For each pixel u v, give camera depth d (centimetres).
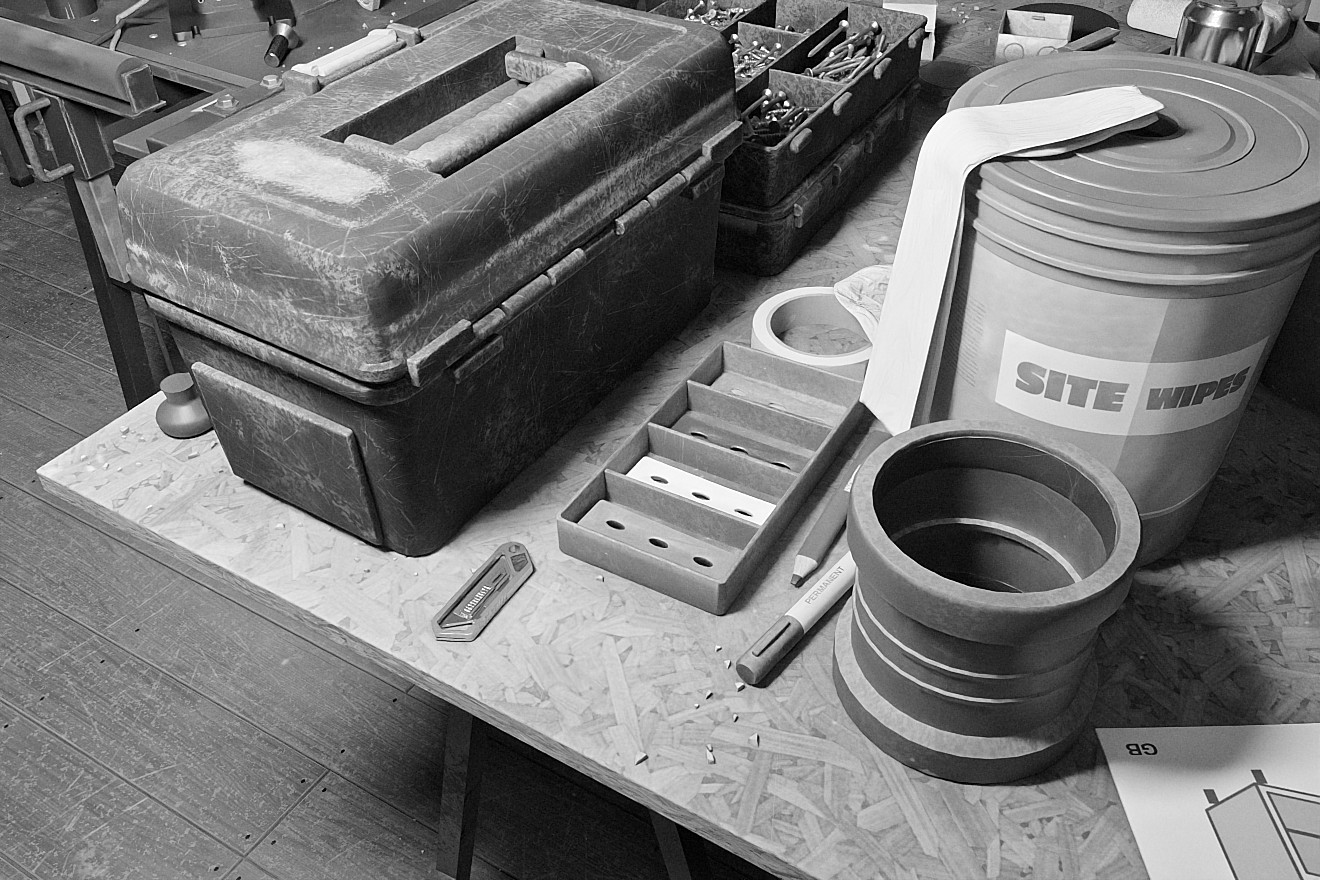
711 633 67.0
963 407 67.7
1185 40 106.8
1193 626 66.9
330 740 155.1
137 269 67.7
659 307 85.2
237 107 112.4
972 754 57.8
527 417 75.2
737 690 63.7
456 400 67.8
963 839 56.9
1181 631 66.7
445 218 61.7
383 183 63.5
